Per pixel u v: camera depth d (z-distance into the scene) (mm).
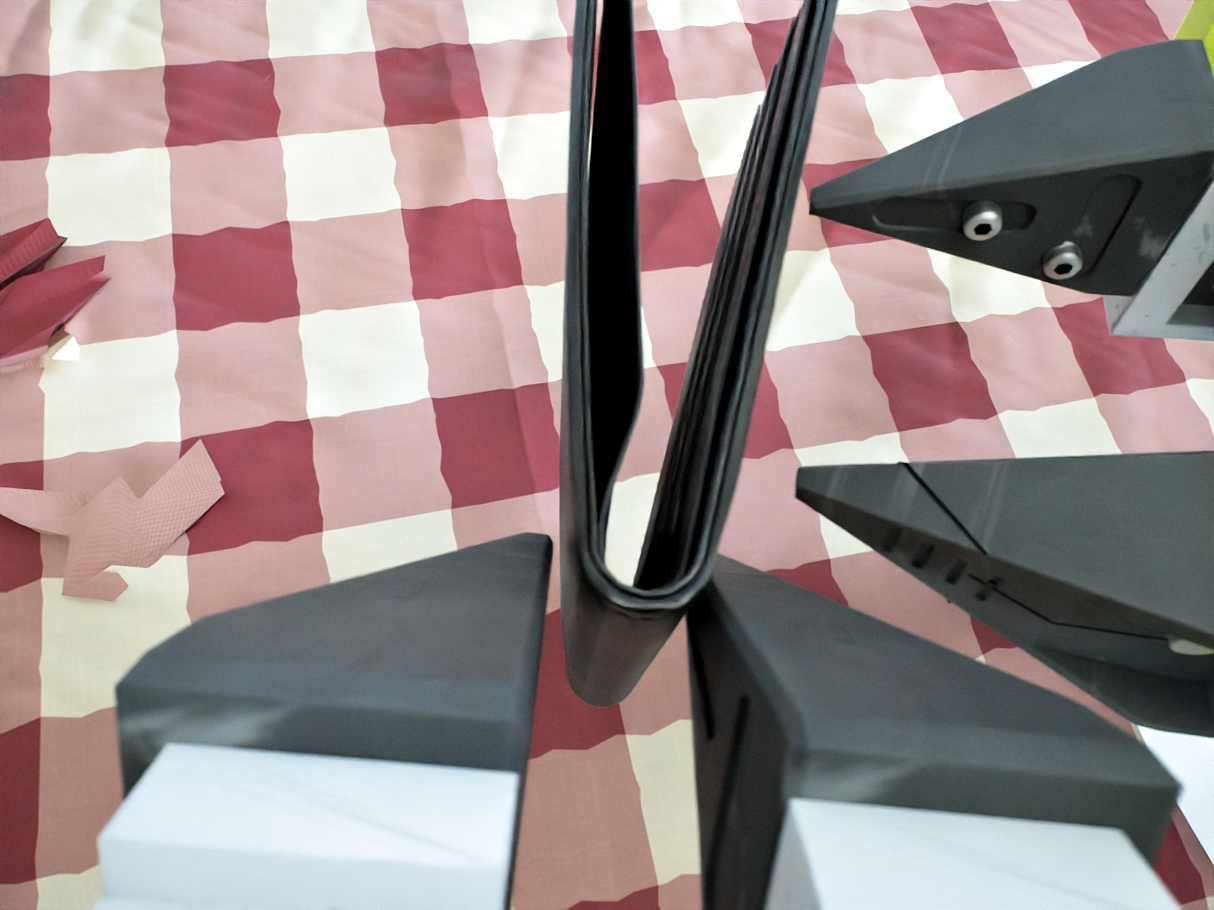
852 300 292
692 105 318
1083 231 146
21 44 296
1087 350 294
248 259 274
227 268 272
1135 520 103
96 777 213
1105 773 57
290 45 309
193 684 55
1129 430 283
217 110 295
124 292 264
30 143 281
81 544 229
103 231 272
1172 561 99
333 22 315
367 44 313
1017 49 348
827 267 296
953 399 281
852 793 57
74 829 208
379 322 270
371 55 311
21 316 253
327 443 253
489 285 278
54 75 293
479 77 313
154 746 56
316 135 295
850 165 315
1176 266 148
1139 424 284
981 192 141
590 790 223
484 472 254
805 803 57
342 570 239
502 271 281
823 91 328
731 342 101
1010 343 292
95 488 240
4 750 213
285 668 58
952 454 273
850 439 271
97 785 212
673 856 220
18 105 286
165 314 263
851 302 291
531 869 215
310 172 289
